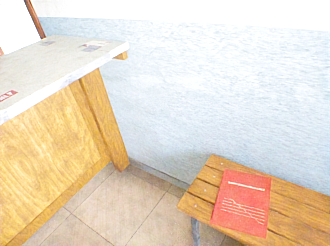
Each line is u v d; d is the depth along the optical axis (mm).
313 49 629
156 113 1211
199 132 1109
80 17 1100
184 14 789
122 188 1572
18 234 1158
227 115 949
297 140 830
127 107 1332
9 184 1058
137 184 1583
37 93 742
